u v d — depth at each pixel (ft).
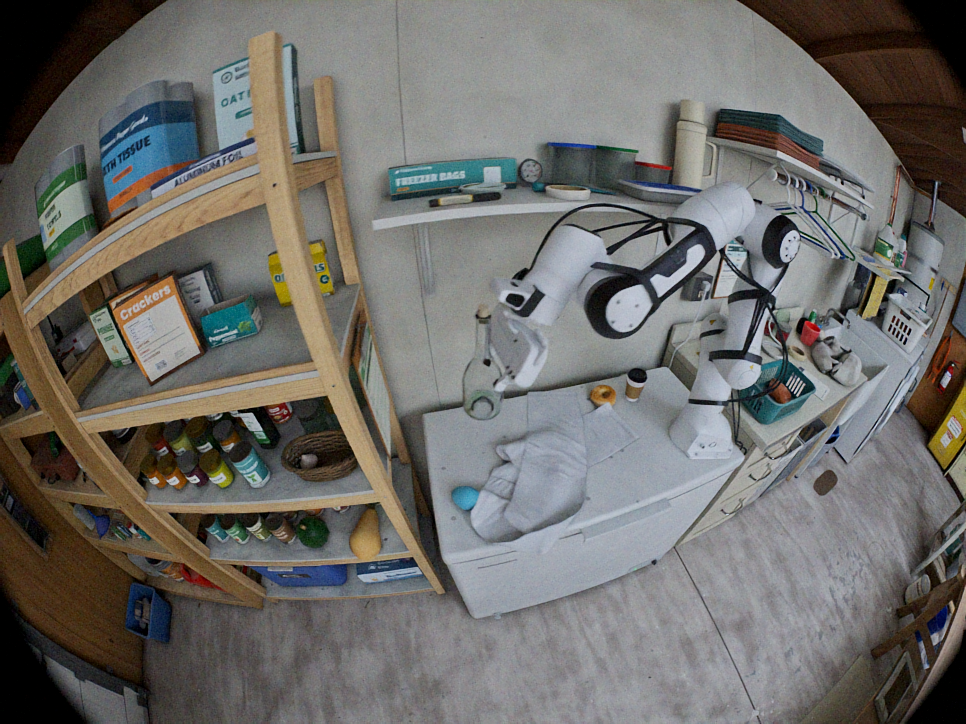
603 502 2.592
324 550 3.084
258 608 3.614
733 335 2.165
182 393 1.530
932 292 4.158
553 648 3.535
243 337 2.043
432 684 3.106
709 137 2.590
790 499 4.793
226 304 2.020
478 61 1.969
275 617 3.581
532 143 2.488
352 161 2.244
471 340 3.525
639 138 2.593
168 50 0.924
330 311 2.275
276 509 2.350
